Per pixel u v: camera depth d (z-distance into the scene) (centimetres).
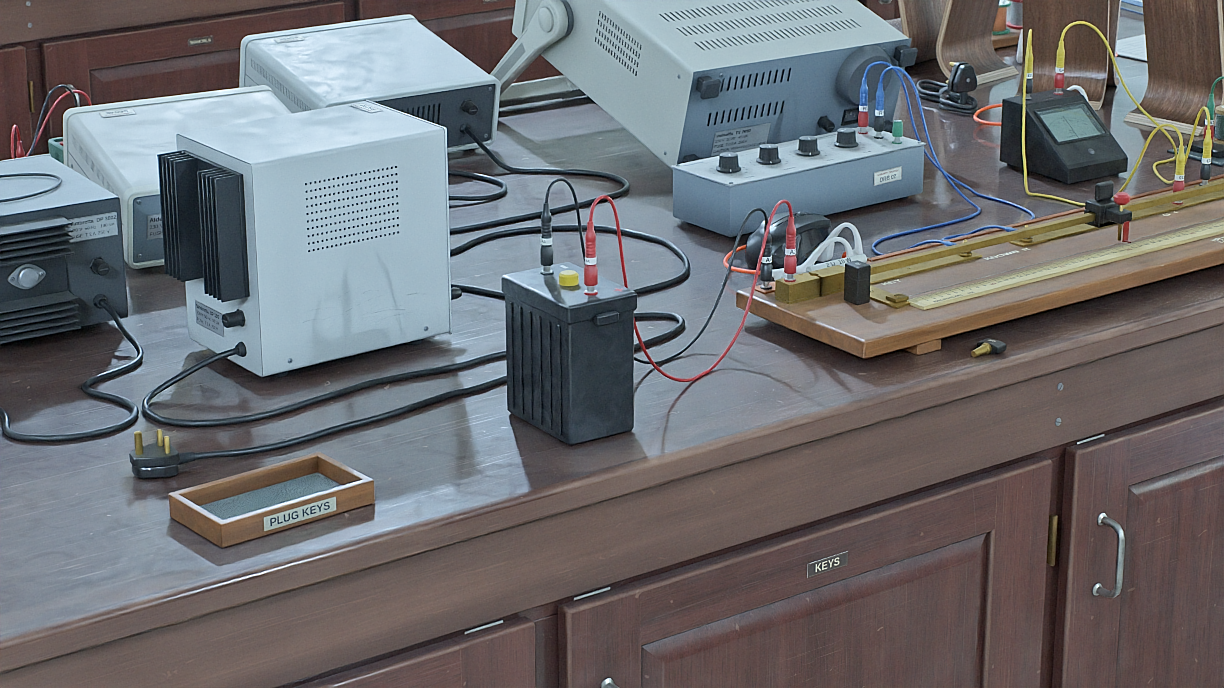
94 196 255.1
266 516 208.5
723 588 234.7
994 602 258.0
